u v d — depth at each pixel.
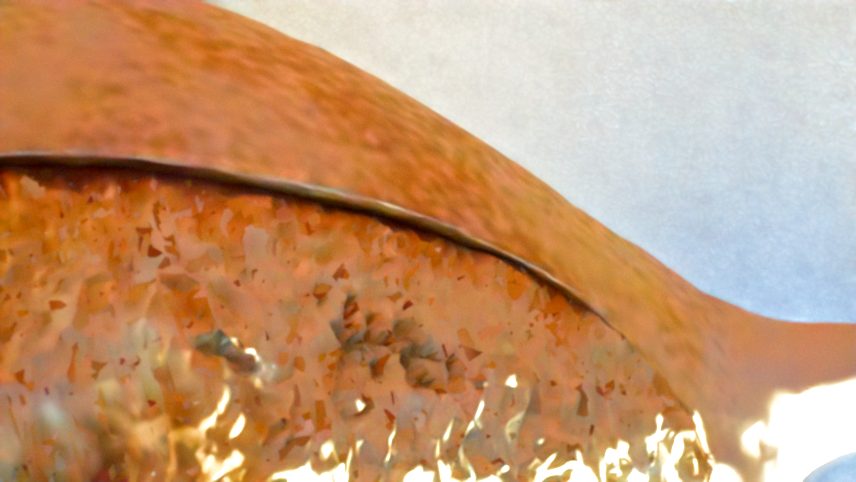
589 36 0.428
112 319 0.114
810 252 0.414
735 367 0.145
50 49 0.124
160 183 0.121
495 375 0.125
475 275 0.130
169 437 0.113
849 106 0.406
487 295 0.128
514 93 0.437
